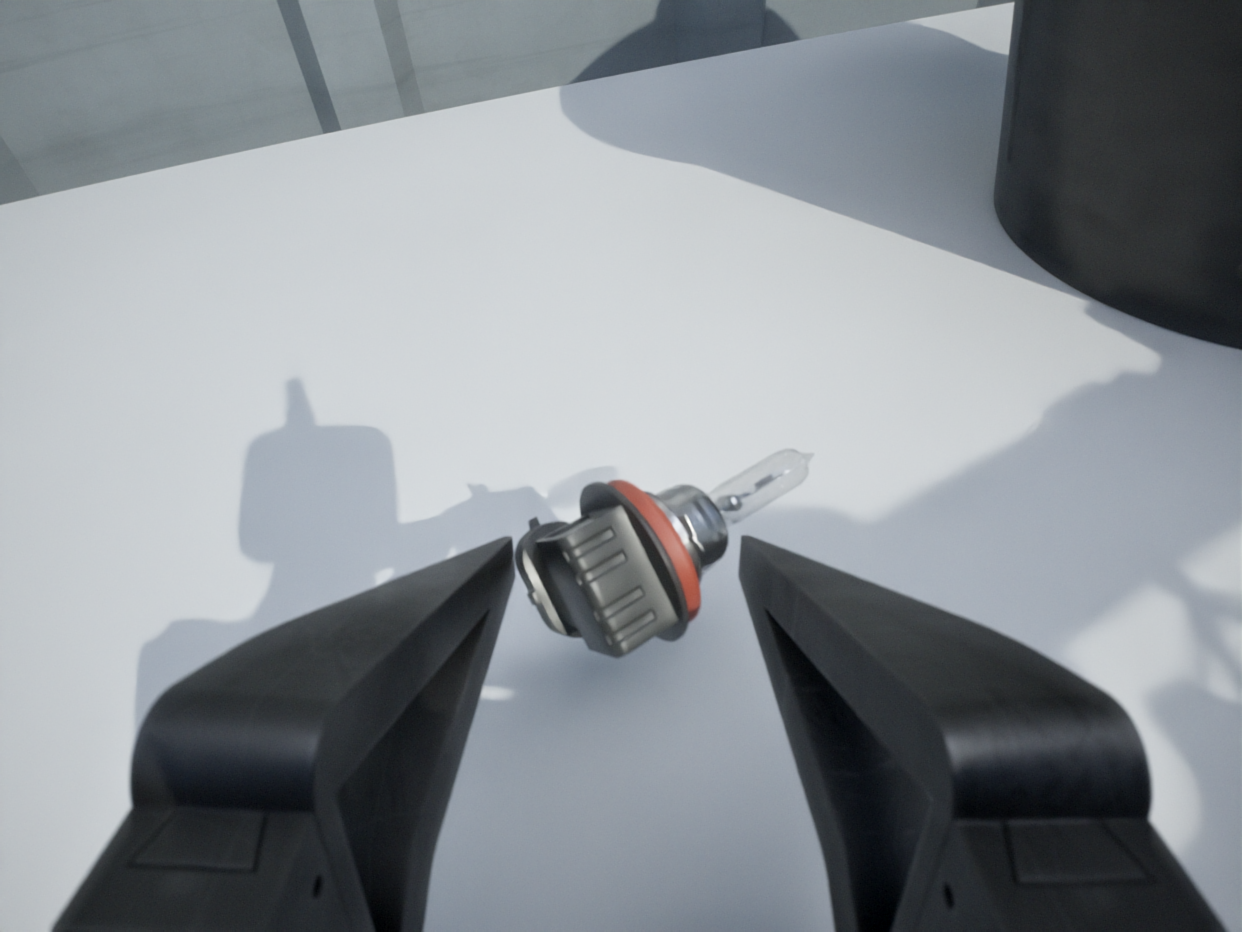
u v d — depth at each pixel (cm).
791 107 44.9
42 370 31.8
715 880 15.3
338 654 8.4
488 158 43.6
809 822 16.0
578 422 26.0
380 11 50.2
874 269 31.3
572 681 18.9
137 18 48.0
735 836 15.9
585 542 11.6
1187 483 21.6
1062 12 24.2
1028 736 6.7
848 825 9.6
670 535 11.6
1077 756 6.6
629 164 41.1
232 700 7.2
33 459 27.5
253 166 46.4
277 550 23.1
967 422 24.2
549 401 27.0
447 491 24.2
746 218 35.4
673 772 17.0
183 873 6.3
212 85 52.1
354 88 52.6
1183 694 17.1
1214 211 22.9
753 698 18.1
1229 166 21.7
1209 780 15.7
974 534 21.0
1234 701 16.9
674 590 11.5
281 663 8.1
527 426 26.1
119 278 37.3
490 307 31.9
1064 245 28.4
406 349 30.2
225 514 24.4
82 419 29.0
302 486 25.0
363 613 9.8
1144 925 5.7
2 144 50.3
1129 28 21.9
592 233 35.8
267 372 30.0
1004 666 7.8
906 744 7.5
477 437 26.0
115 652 20.8
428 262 35.3
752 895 15.1
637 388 27.1
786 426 24.9
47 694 20.0
